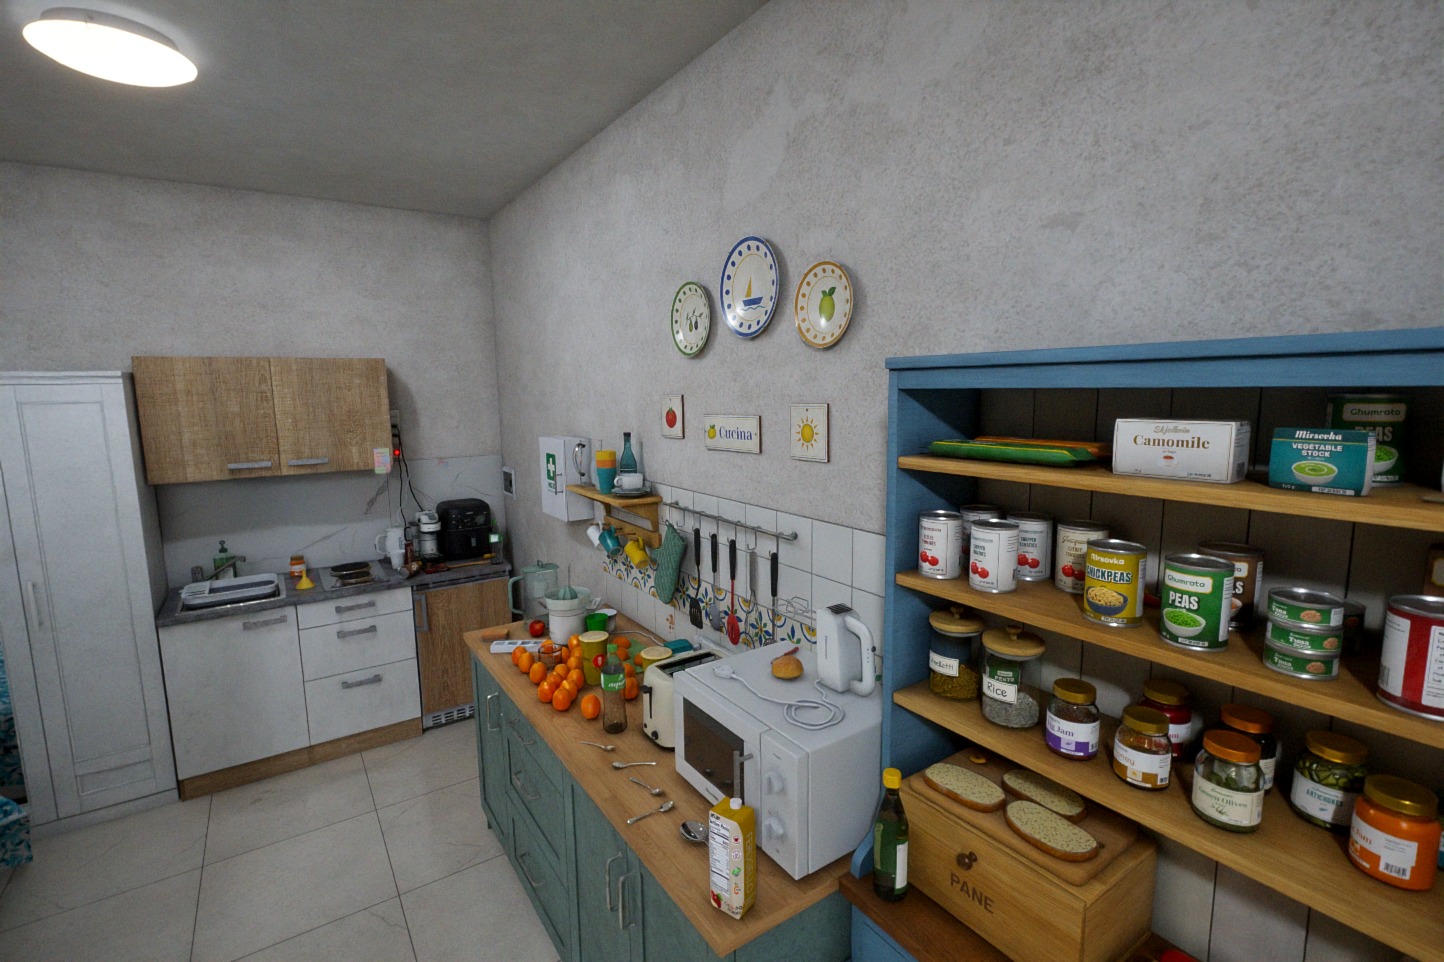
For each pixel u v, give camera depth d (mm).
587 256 2844
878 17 1468
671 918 1369
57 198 2960
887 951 1186
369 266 3658
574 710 2003
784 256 1796
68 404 2667
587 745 1806
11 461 2587
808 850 1293
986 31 1263
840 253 1625
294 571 3478
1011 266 1263
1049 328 1213
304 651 3179
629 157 2461
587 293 2878
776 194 1801
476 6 1758
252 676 3073
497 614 3681
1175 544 1052
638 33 1905
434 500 3961
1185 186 1018
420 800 2976
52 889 2474
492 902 2379
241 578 3304
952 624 1205
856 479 1648
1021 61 1212
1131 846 1087
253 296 3386
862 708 1427
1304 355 717
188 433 3046
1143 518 1088
